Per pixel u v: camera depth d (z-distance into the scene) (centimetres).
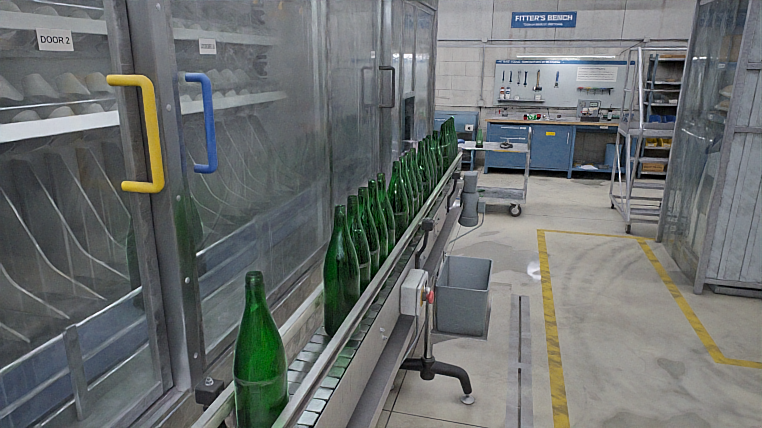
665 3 782.4
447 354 326.1
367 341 124.0
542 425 263.1
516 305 392.3
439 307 202.9
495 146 617.7
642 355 326.6
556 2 818.7
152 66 89.9
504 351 329.9
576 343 340.0
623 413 272.5
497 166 840.3
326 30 169.8
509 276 445.1
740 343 341.5
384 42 249.5
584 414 271.5
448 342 340.0
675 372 309.0
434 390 290.3
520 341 348.6
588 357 324.0
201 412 113.0
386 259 142.2
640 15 794.8
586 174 851.2
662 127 621.3
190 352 106.5
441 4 862.2
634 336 349.2
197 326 108.2
